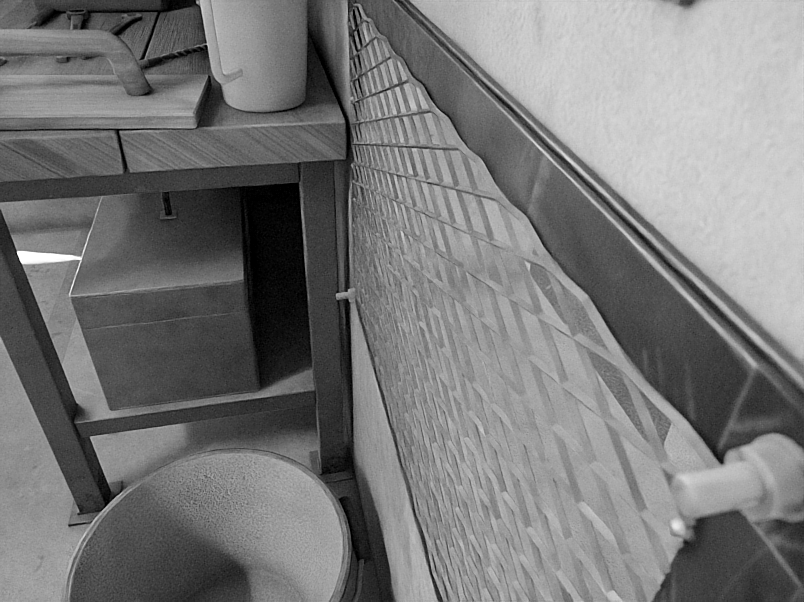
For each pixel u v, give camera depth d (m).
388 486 0.696
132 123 0.625
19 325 0.759
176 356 0.857
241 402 0.919
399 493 0.626
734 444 0.134
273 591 0.887
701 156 0.145
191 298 0.809
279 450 1.095
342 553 0.724
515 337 0.656
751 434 0.128
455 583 0.386
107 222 0.914
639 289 0.162
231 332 0.855
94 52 0.633
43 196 0.677
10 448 1.078
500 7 0.249
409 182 0.396
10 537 0.944
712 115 0.140
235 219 0.935
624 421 0.566
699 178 0.146
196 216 0.938
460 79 0.283
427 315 0.389
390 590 0.776
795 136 0.119
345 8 0.627
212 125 0.646
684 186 0.152
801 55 0.116
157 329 0.825
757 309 0.133
